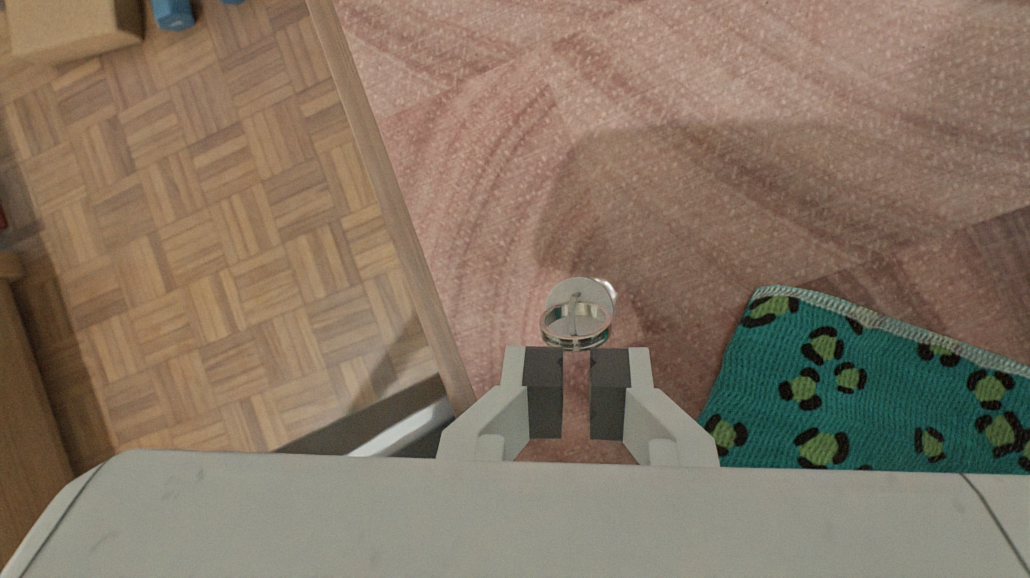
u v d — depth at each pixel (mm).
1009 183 201
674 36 220
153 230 1283
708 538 112
